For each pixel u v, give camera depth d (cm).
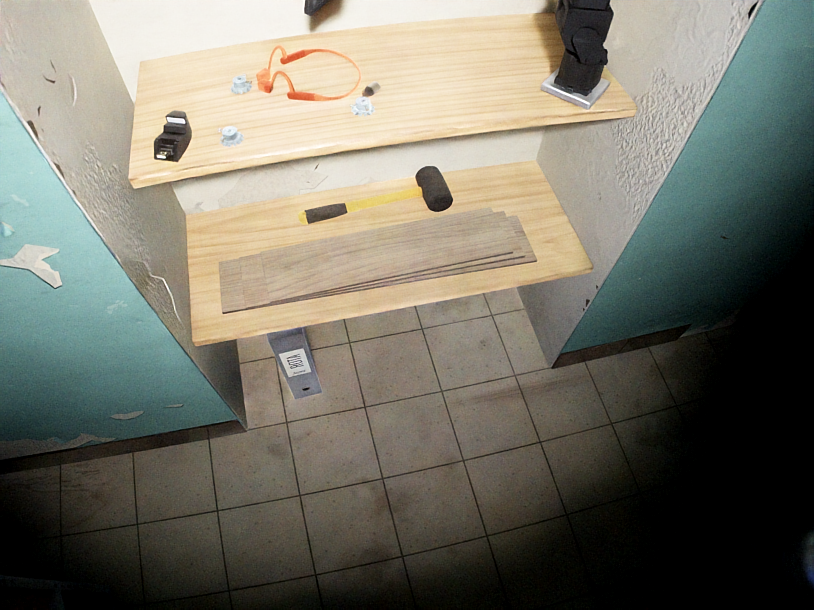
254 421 140.1
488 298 160.8
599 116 78.5
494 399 144.5
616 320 130.0
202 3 77.5
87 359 90.3
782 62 63.8
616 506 129.8
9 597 113.9
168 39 81.3
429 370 148.6
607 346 143.7
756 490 131.2
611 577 120.8
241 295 106.6
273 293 105.1
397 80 80.1
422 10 87.7
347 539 125.3
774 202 96.7
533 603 117.9
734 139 76.8
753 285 132.5
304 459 135.2
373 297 107.8
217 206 118.5
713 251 109.2
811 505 128.7
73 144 60.9
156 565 120.3
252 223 117.0
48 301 73.8
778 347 153.7
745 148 79.4
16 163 52.3
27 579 87.4
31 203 57.6
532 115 76.5
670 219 93.7
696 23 66.1
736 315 150.3
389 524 127.3
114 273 72.4
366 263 109.1
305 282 106.5
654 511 129.0
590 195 107.5
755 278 128.6
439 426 140.4
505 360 150.5
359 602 117.8
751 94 68.4
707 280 122.1
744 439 138.7
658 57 76.0
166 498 128.8
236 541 124.2
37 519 124.1
